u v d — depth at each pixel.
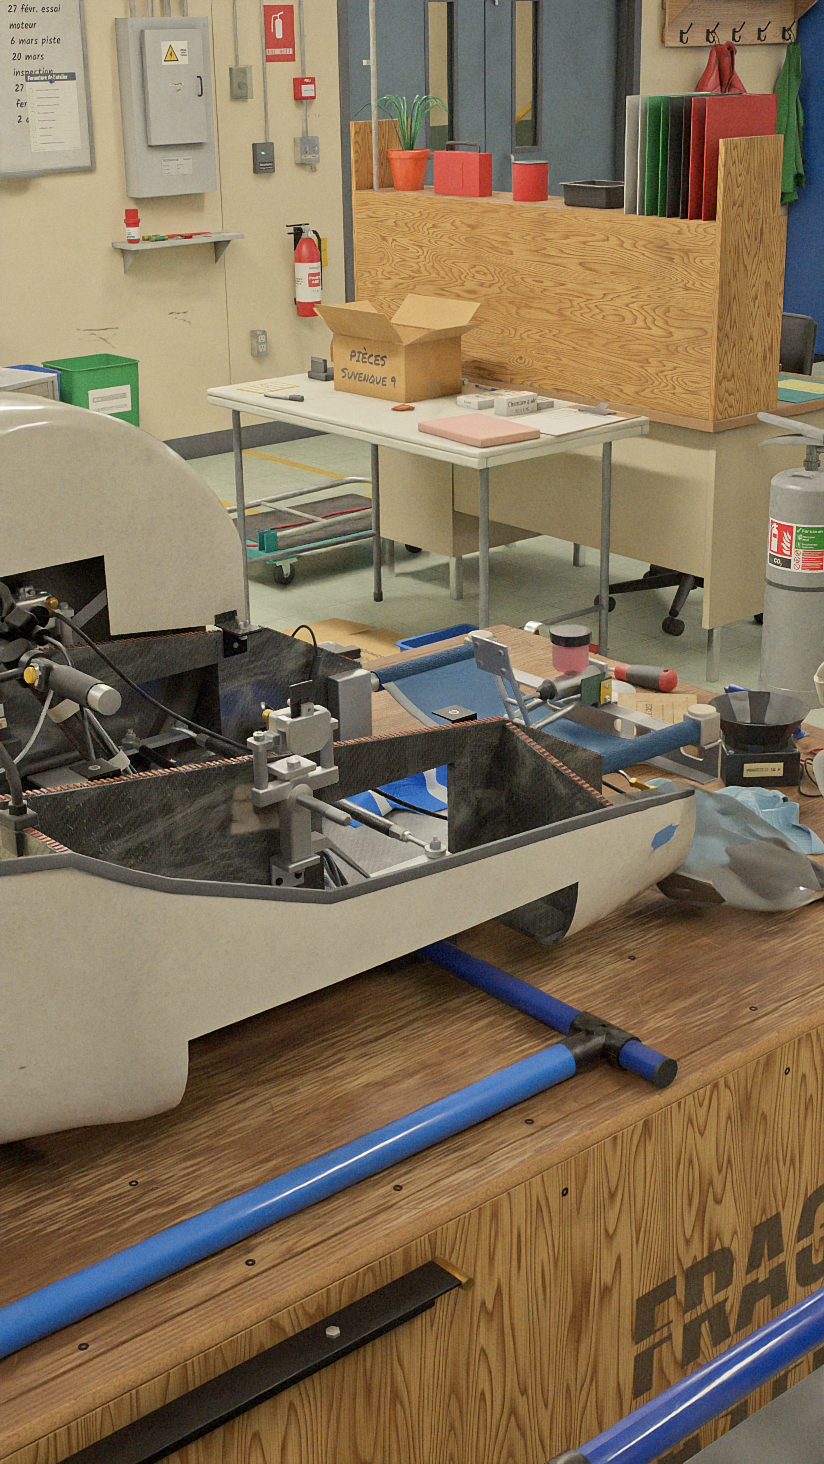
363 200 5.702
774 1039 1.803
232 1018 1.518
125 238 7.418
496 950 1.972
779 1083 1.829
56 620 2.040
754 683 5.146
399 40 8.133
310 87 7.735
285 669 2.207
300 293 7.938
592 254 5.025
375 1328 1.475
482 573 4.760
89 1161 1.619
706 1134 1.770
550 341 5.228
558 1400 1.728
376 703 2.688
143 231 7.462
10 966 1.421
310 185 7.922
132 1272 1.432
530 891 1.715
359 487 7.372
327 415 4.998
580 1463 1.036
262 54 7.591
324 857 1.795
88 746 1.679
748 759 2.360
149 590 2.070
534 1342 1.680
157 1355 1.382
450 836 1.878
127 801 1.598
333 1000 1.877
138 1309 1.432
